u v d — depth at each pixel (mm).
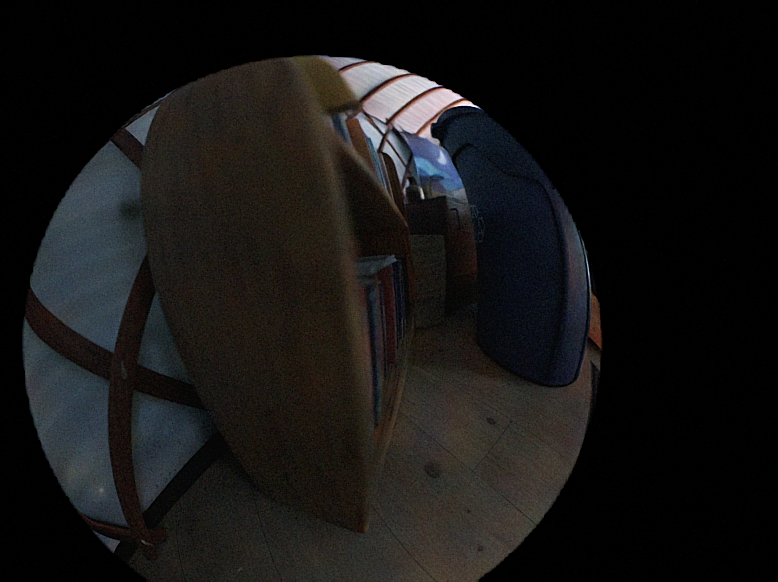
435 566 128
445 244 833
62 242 99
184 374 351
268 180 80
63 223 79
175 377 334
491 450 282
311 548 220
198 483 356
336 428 134
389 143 982
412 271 730
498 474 227
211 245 115
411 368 626
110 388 194
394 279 406
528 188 172
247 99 53
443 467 300
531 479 161
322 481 184
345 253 84
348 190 193
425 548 170
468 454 301
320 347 110
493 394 413
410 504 257
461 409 414
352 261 91
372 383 235
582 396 170
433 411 440
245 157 77
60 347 121
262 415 173
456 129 245
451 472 283
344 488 172
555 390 294
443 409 435
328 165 68
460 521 187
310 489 210
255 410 175
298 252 92
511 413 334
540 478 142
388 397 326
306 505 253
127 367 221
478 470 259
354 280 93
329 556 202
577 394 201
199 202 104
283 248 94
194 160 89
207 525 258
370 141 314
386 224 553
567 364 251
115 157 116
